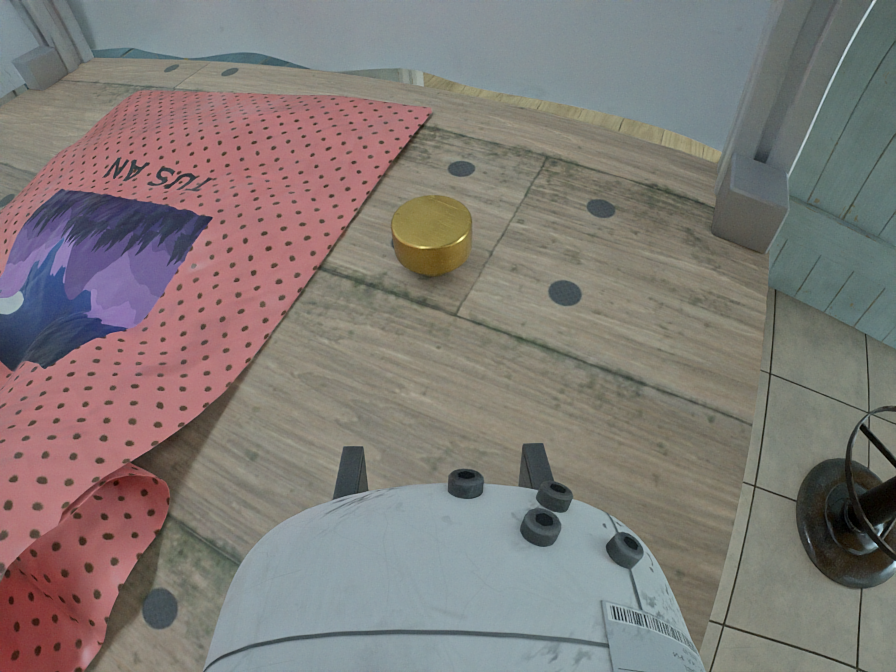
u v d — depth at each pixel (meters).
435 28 0.355
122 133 0.346
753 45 0.259
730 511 0.190
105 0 0.456
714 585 0.174
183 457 0.212
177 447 0.214
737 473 0.199
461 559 0.062
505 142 0.332
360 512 0.071
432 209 0.247
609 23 0.297
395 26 0.369
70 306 0.257
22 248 0.283
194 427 0.220
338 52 0.389
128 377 0.210
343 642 0.052
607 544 0.069
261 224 0.277
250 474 0.207
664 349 0.236
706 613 0.168
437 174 0.313
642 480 0.201
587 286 0.259
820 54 0.202
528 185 0.305
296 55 0.410
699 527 0.188
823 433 1.026
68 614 0.162
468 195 0.301
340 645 0.052
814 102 0.221
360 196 0.298
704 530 0.187
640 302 0.252
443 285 0.262
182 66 0.445
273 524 0.195
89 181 0.318
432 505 0.071
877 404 1.056
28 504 0.140
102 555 0.166
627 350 0.236
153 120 0.357
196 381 0.223
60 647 0.158
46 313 0.259
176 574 0.182
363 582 0.059
